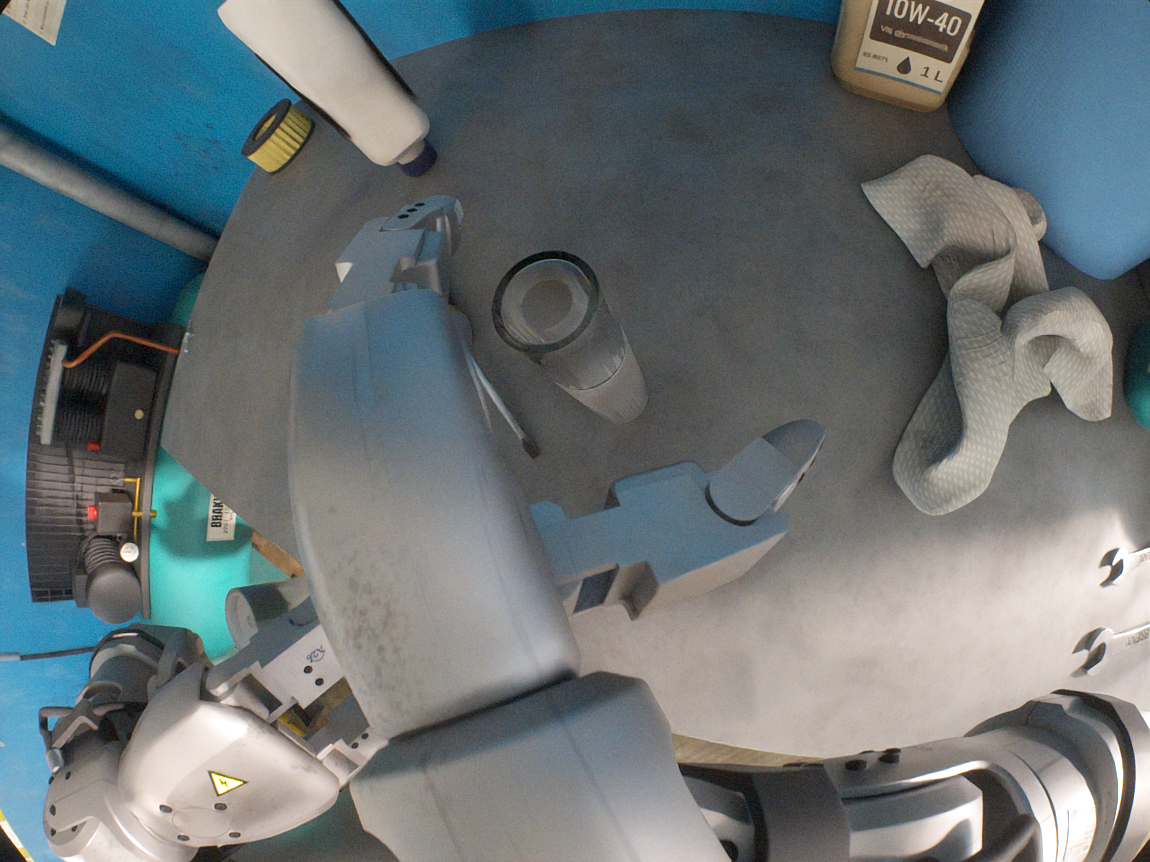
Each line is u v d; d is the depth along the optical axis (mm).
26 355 482
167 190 745
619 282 251
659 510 79
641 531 76
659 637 212
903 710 160
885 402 196
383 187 334
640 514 78
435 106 340
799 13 242
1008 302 164
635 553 72
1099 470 134
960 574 166
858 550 189
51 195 422
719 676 198
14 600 388
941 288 190
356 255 89
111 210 624
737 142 244
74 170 437
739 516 79
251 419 339
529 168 287
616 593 82
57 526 598
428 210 114
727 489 84
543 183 280
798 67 239
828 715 175
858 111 220
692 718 197
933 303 192
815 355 212
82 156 449
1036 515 152
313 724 1265
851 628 182
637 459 231
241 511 327
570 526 75
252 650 99
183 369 419
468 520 52
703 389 227
